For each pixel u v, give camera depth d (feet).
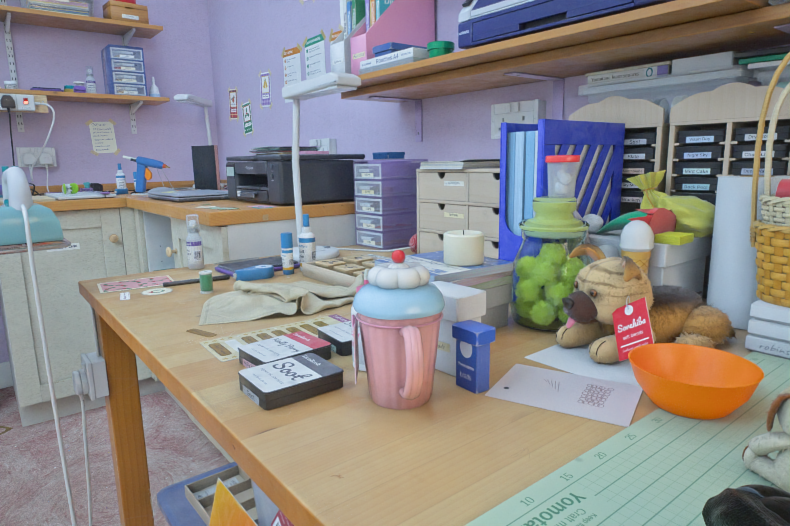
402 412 1.832
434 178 4.357
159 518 5.112
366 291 1.819
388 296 1.758
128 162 8.869
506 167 3.117
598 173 3.197
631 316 2.125
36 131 8.041
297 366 2.074
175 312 3.117
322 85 4.118
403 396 1.754
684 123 3.070
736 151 2.891
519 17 3.180
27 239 3.050
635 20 2.651
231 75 8.881
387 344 1.785
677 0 2.478
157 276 4.129
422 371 1.663
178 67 9.150
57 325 6.883
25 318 6.636
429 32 4.991
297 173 4.832
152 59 8.885
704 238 2.921
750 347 2.325
